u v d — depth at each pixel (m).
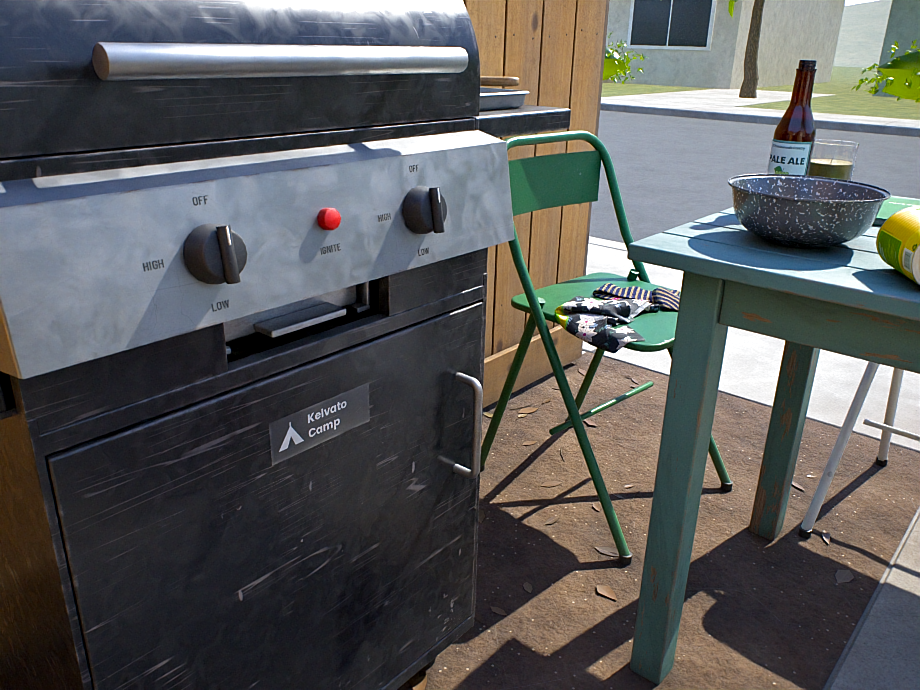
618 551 1.544
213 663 0.814
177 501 0.725
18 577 0.745
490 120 0.997
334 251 0.759
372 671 1.043
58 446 0.624
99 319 0.591
